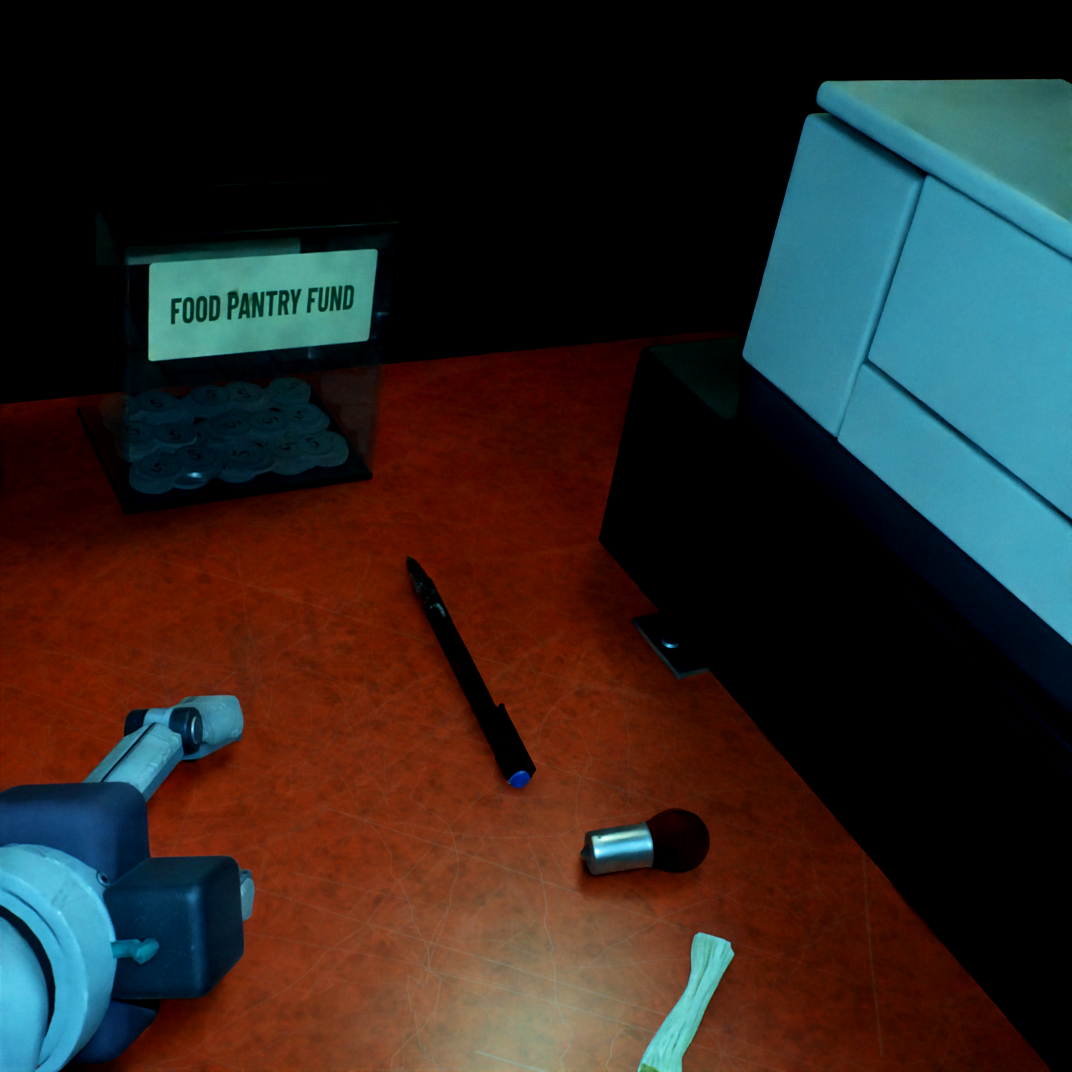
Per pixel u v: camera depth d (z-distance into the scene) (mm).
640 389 638
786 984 492
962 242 469
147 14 3304
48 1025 266
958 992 500
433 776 546
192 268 596
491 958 481
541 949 488
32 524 634
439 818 529
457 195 3430
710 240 3445
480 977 474
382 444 733
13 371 2482
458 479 717
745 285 3261
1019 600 473
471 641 615
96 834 293
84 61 3290
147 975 287
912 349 497
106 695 555
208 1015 447
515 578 657
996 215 456
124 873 300
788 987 491
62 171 3192
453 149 3632
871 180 502
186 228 591
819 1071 465
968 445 482
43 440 689
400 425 751
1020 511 465
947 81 542
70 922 268
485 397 788
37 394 2434
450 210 2738
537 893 507
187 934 286
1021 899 479
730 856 536
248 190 632
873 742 534
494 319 2927
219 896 295
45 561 615
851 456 535
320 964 469
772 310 561
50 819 294
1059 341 441
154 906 286
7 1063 245
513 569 663
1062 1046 472
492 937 489
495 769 555
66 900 271
